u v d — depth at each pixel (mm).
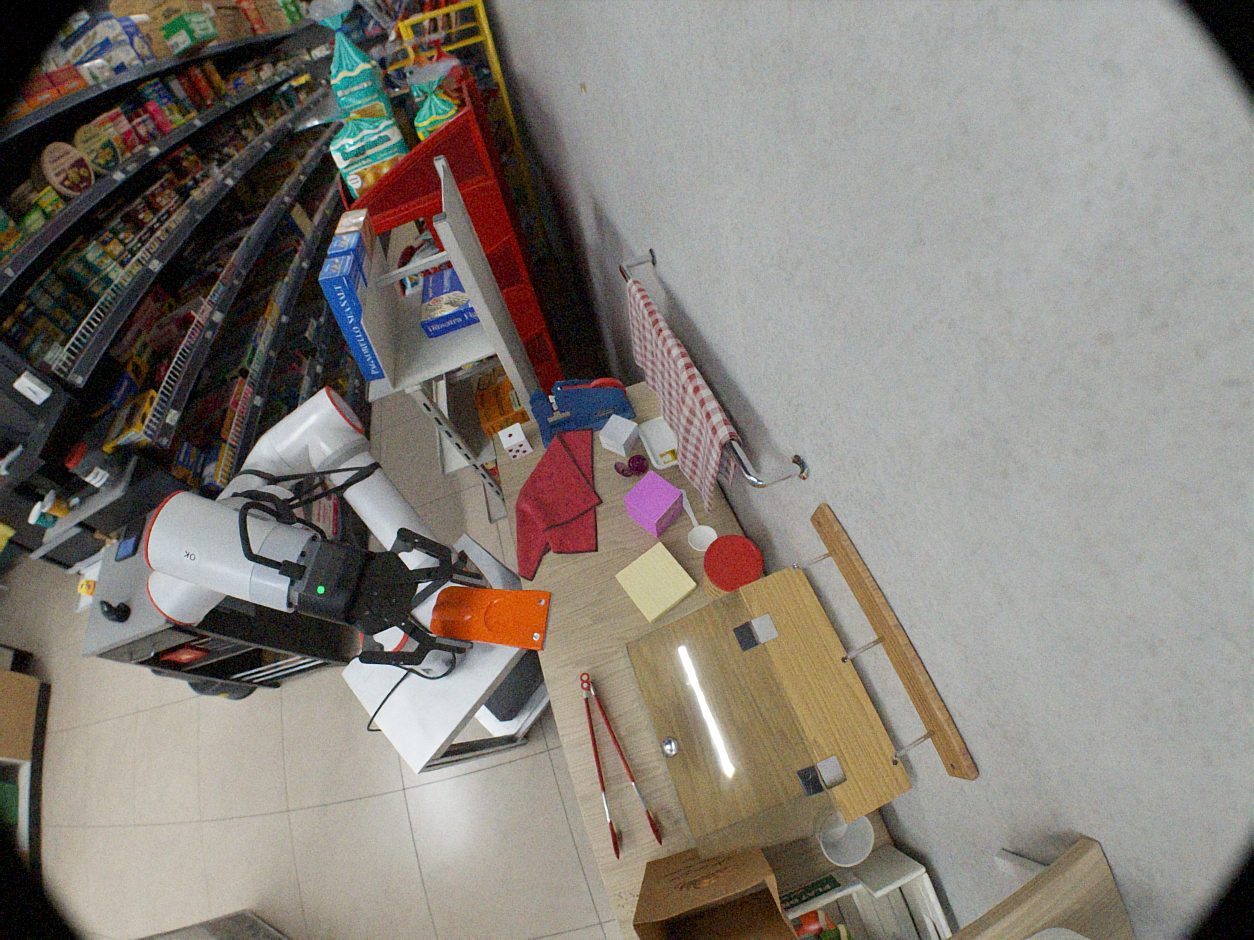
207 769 1317
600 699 638
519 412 1025
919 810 396
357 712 1442
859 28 168
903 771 385
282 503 356
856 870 438
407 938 1006
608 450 885
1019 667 224
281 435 652
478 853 1164
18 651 1536
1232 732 89
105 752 1329
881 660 412
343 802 1262
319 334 2016
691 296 603
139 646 836
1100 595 159
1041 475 182
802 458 445
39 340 564
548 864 1137
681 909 345
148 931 882
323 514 1611
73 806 1148
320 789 1287
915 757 384
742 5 236
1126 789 144
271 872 1106
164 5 927
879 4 149
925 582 307
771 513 603
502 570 981
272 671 1344
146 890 988
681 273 606
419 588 744
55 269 759
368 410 2249
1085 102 95
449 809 1245
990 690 255
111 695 1499
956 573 268
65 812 1122
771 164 304
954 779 318
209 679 1201
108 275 793
